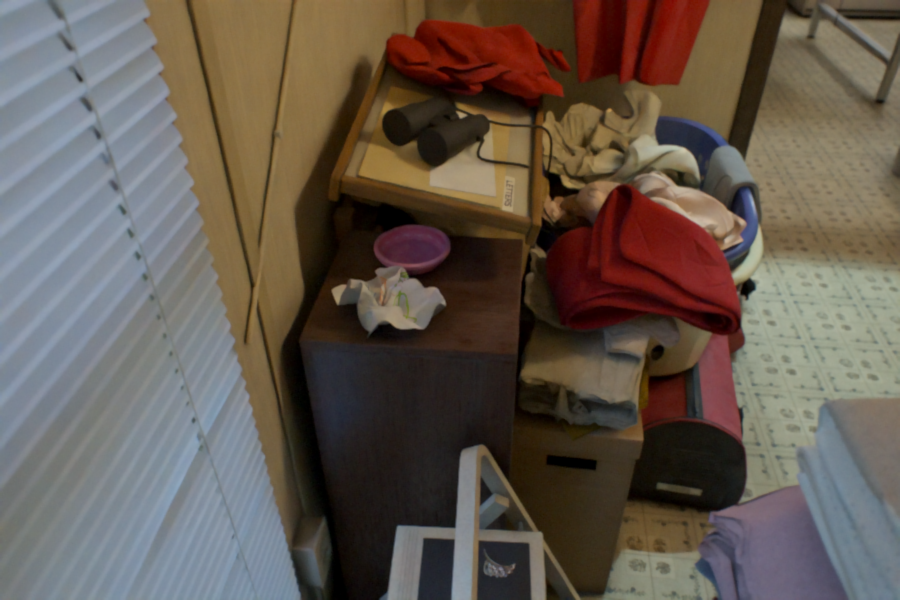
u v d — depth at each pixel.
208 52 0.730
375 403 1.046
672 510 1.669
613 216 1.191
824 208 2.804
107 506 0.539
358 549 1.288
